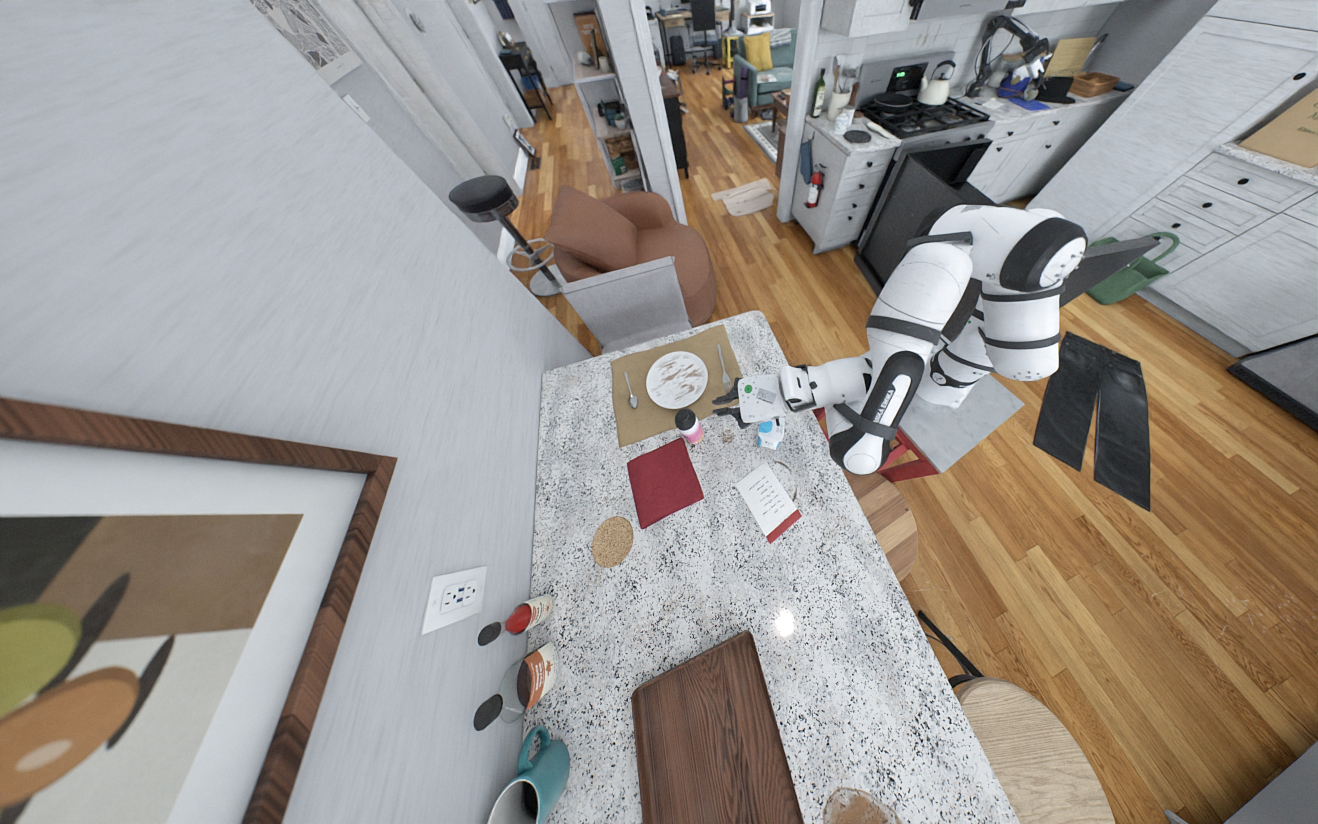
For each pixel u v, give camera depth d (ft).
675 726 1.703
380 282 1.685
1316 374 5.013
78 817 0.640
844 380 1.723
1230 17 5.119
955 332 5.254
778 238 8.827
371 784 1.092
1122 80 7.519
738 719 1.711
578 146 12.847
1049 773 2.143
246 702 0.873
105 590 0.732
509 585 1.934
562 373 3.075
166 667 0.776
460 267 2.364
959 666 3.766
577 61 7.060
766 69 13.760
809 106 6.693
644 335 4.326
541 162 12.080
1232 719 3.465
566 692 1.799
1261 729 3.418
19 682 0.624
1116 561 4.318
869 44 6.093
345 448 1.307
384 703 1.189
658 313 4.182
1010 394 2.898
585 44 6.869
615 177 8.221
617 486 2.446
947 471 5.067
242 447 0.981
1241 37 5.079
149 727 0.735
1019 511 4.705
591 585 2.086
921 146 6.112
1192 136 5.803
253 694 0.888
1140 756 3.334
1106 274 4.419
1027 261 1.206
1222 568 4.240
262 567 0.973
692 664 1.842
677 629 1.944
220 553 0.904
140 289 0.924
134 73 1.038
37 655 0.646
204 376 0.994
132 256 0.927
